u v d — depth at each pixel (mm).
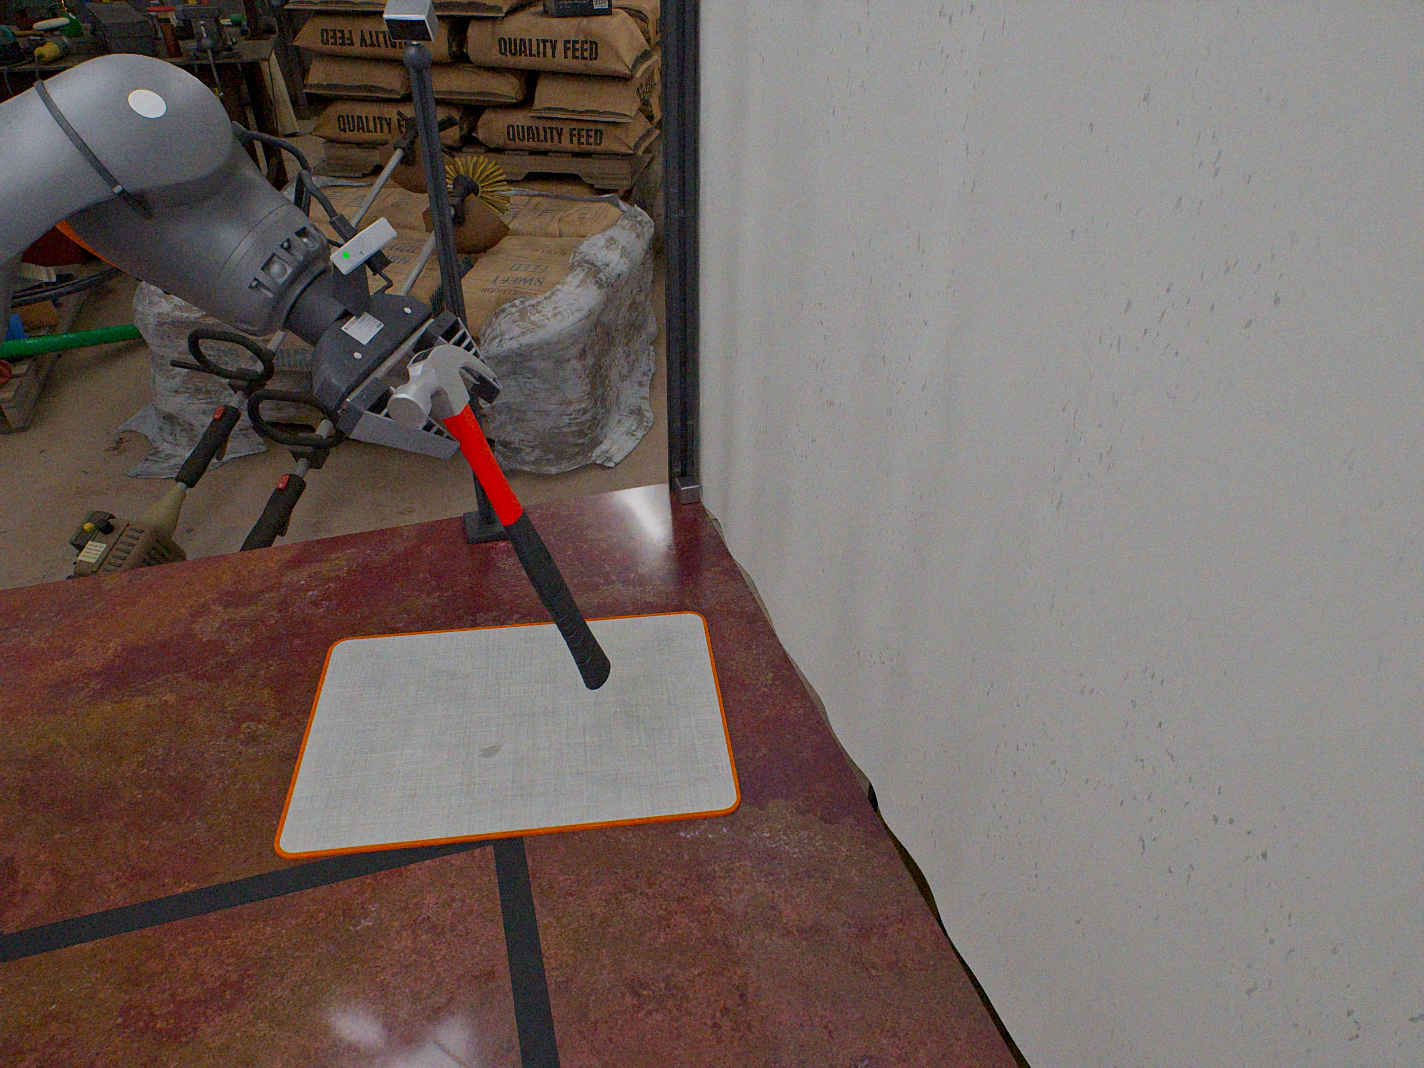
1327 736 397
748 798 897
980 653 670
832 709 962
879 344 728
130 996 738
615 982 750
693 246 1128
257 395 2123
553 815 875
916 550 736
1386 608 362
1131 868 545
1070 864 601
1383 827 376
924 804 801
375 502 2654
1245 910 458
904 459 723
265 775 915
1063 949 628
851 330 776
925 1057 705
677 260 1132
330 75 3571
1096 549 519
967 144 577
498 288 2686
